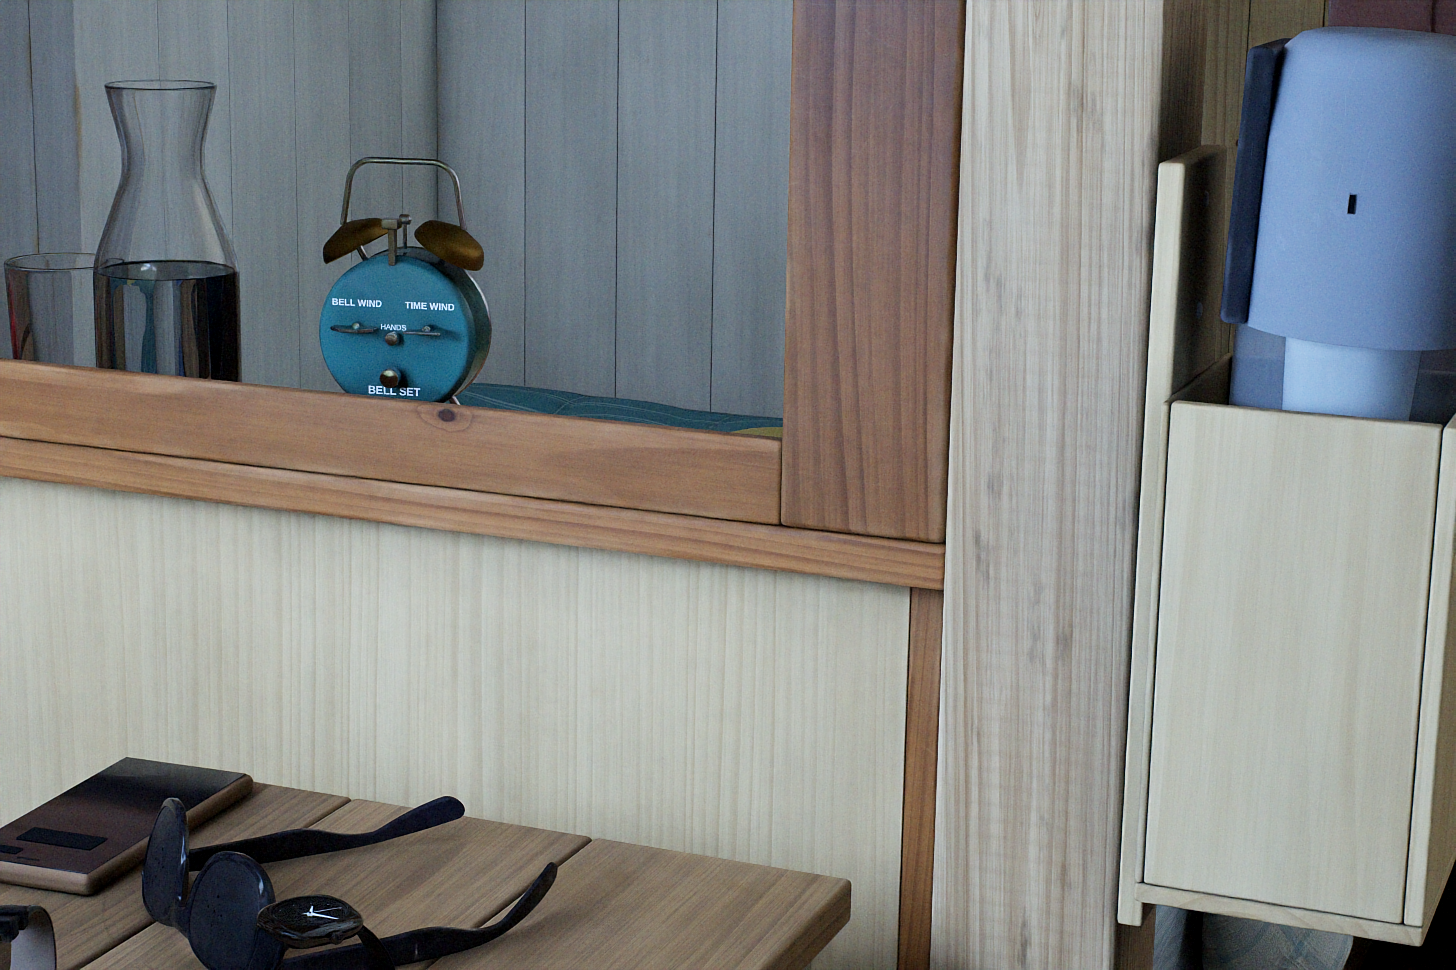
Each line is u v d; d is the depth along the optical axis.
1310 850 1.168
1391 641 1.136
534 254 3.733
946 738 1.251
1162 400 1.174
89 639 1.595
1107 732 1.221
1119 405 1.187
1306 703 1.155
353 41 3.513
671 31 3.588
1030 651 1.227
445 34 3.715
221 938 1.128
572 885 1.241
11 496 1.595
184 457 1.511
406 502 1.458
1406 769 1.144
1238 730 1.169
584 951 1.166
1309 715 1.156
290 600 1.535
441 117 3.744
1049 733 1.232
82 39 2.965
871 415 1.346
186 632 1.567
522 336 3.766
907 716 1.405
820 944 1.221
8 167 3.021
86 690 1.603
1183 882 1.193
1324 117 1.121
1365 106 1.112
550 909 1.212
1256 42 3.796
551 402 3.571
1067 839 1.239
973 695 1.242
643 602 1.450
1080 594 1.212
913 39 1.298
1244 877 1.182
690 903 1.222
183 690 1.577
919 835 1.416
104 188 3.032
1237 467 1.145
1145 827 1.196
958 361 1.211
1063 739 1.230
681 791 1.465
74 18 2.949
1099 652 1.214
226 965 1.126
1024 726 1.235
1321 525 1.137
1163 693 1.178
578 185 3.686
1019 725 1.236
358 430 1.461
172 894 1.171
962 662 1.241
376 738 1.533
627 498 1.408
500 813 1.511
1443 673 1.131
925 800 1.411
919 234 1.317
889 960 1.438
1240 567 1.154
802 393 1.358
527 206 3.722
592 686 1.472
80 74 2.968
